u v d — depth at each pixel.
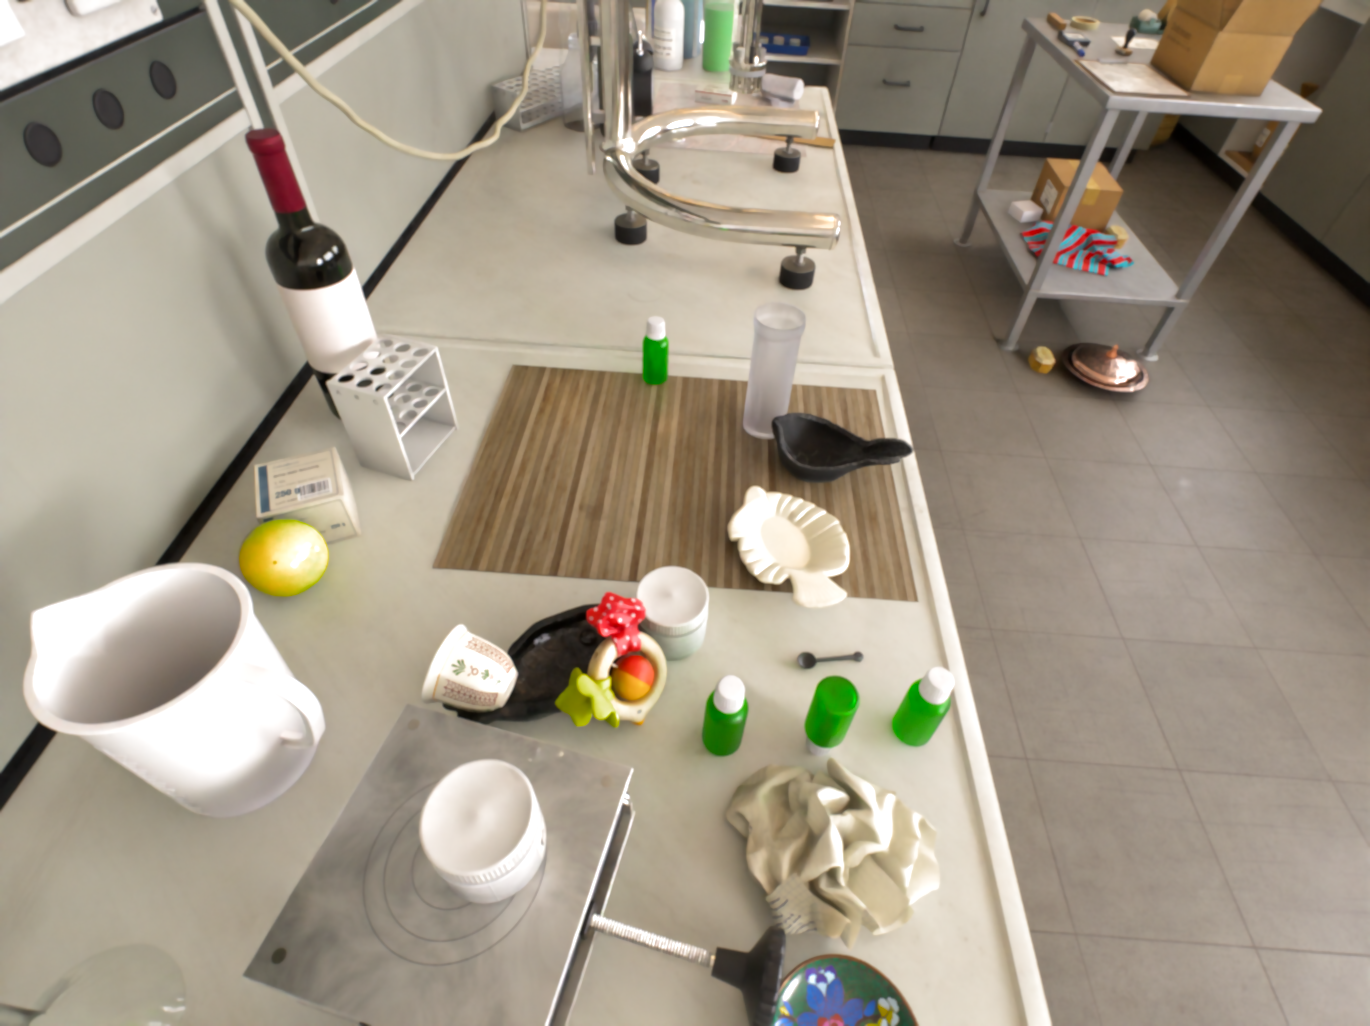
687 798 0.544
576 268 1.097
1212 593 1.859
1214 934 1.302
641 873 0.506
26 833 0.505
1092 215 2.727
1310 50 3.467
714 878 0.506
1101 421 2.342
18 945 0.459
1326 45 3.448
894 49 3.562
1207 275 3.090
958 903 0.503
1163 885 1.356
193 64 0.653
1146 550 1.953
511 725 0.578
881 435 0.852
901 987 0.466
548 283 1.062
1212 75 2.008
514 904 0.414
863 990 0.458
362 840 0.434
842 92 3.715
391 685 0.598
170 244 0.645
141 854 0.499
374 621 0.640
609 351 0.943
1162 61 2.173
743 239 1.031
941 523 1.987
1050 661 1.691
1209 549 1.967
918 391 2.408
